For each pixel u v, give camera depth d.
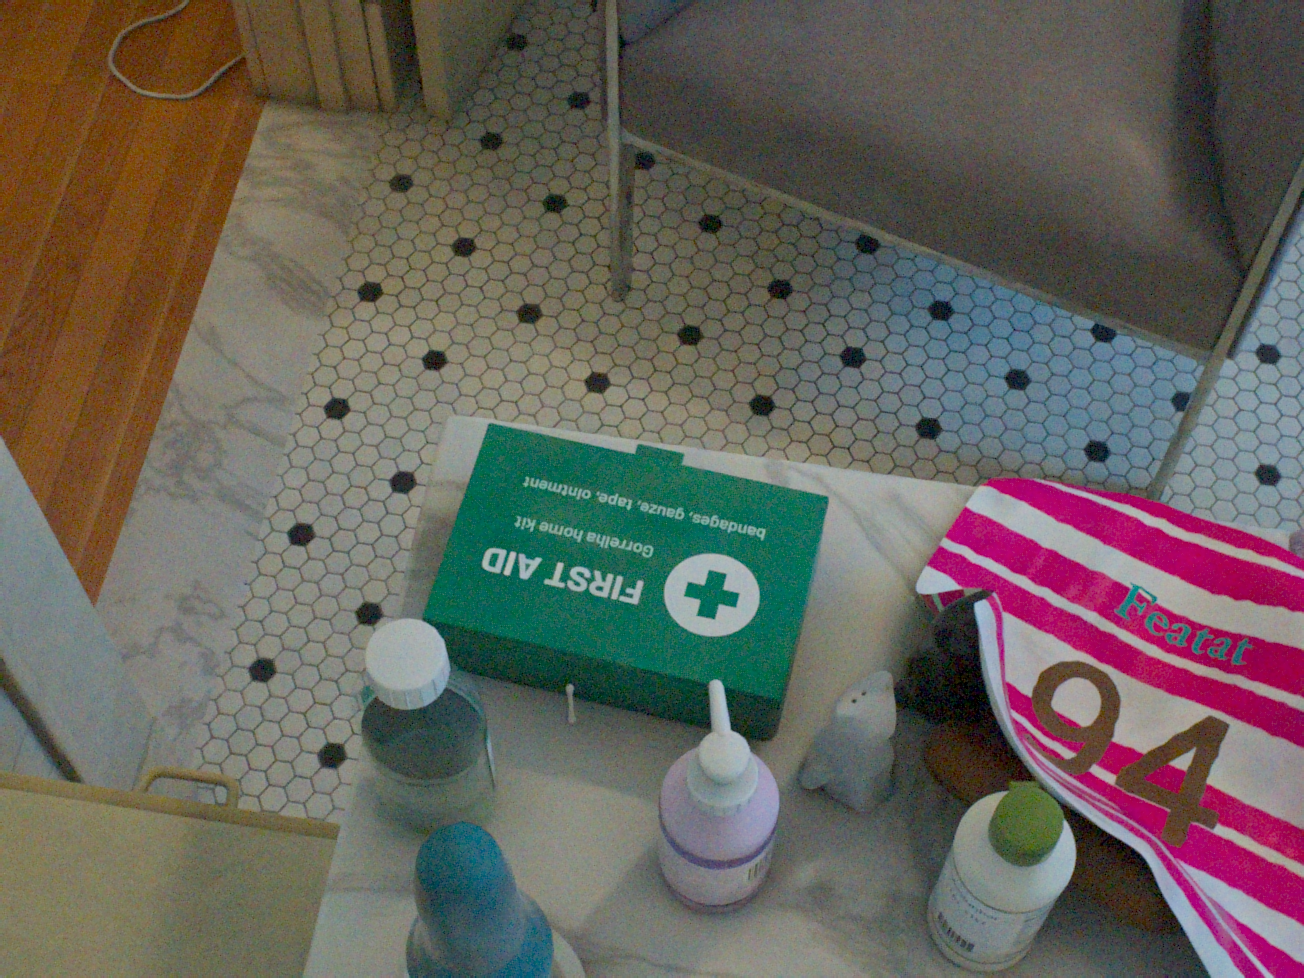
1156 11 1.871
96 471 2.166
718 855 0.956
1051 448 2.193
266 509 2.144
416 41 2.301
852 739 0.990
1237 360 2.255
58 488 2.155
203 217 2.344
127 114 2.422
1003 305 2.291
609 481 1.098
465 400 2.217
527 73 2.462
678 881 1.010
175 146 2.398
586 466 1.102
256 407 2.204
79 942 1.307
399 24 2.370
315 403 2.213
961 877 0.938
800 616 1.057
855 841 1.058
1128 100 1.825
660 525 1.084
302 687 2.038
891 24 1.866
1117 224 1.815
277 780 1.987
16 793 1.360
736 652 1.045
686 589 1.064
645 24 1.895
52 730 1.541
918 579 1.139
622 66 1.940
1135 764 1.076
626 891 1.043
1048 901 0.930
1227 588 1.121
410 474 2.168
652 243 2.331
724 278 2.306
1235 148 1.717
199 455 2.172
